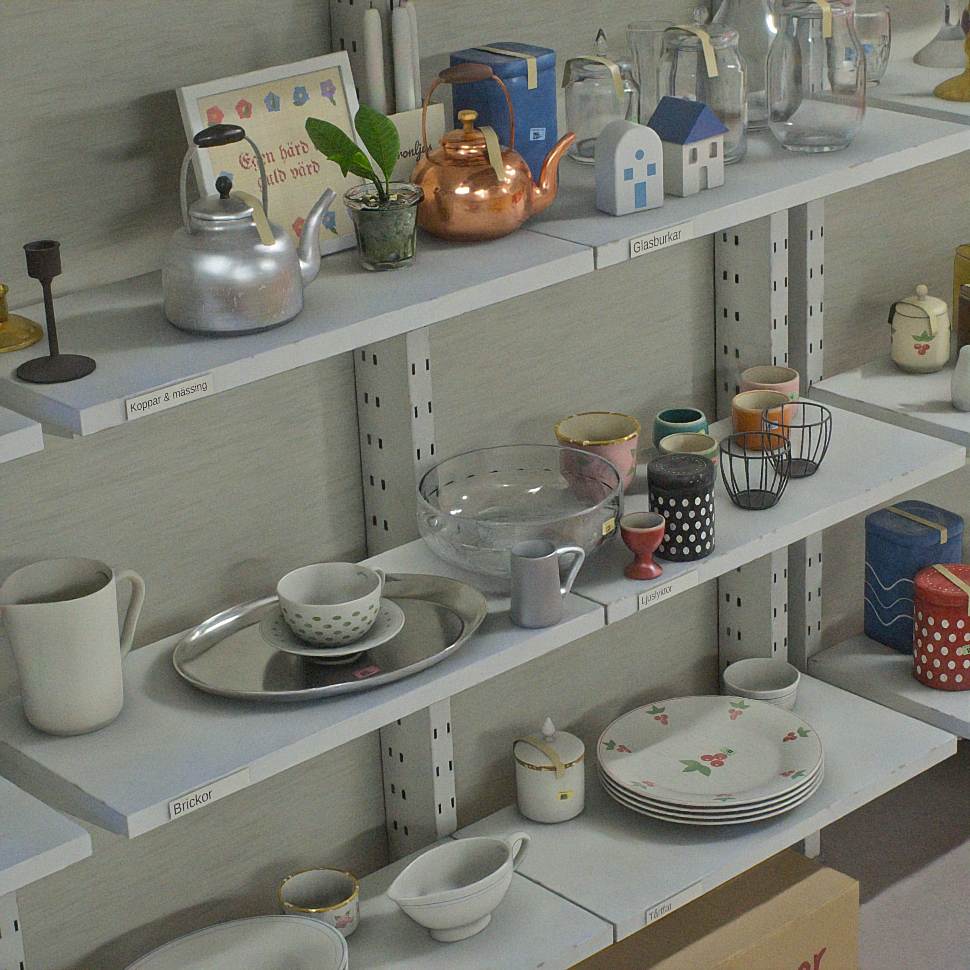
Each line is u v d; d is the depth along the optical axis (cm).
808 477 286.9
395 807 295.5
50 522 253.6
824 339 331.3
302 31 259.1
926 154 273.8
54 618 229.7
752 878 305.8
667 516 264.7
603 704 320.0
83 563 238.5
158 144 250.6
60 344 222.1
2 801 224.3
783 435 291.1
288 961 260.8
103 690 234.7
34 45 237.9
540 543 254.1
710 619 330.4
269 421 269.8
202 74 252.0
